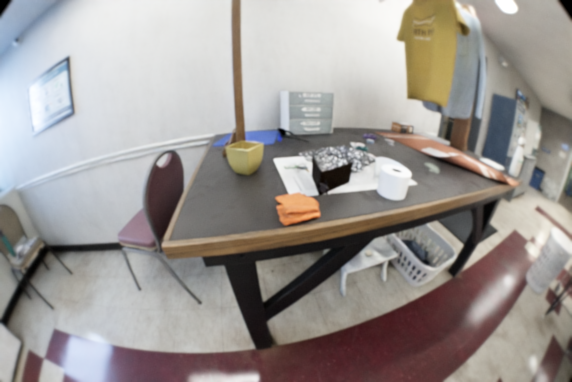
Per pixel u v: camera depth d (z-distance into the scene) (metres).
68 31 0.476
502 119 1.433
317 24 0.986
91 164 1.061
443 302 1.009
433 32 0.588
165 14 0.740
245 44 0.987
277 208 0.422
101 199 1.219
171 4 0.712
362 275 1.334
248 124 1.259
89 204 1.201
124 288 1.133
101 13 0.541
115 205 1.281
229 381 0.714
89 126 0.934
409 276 1.203
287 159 0.734
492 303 0.848
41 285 0.839
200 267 1.412
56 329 0.598
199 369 0.750
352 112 1.356
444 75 0.658
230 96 1.140
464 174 0.655
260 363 0.820
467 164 0.685
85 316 0.816
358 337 0.927
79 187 1.105
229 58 1.014
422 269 1.064
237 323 1.034
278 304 0.666
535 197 2.233
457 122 1.017
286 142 0.957
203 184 0.564
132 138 1.093
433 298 1.059
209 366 0.775
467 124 0.935
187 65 0.970
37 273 0.924
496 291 0.919
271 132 1.160
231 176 0.608
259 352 0.878
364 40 1.080
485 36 1.040
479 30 0.445
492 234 1.505
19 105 0.500
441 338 0.788
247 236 0.366
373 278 1.299
